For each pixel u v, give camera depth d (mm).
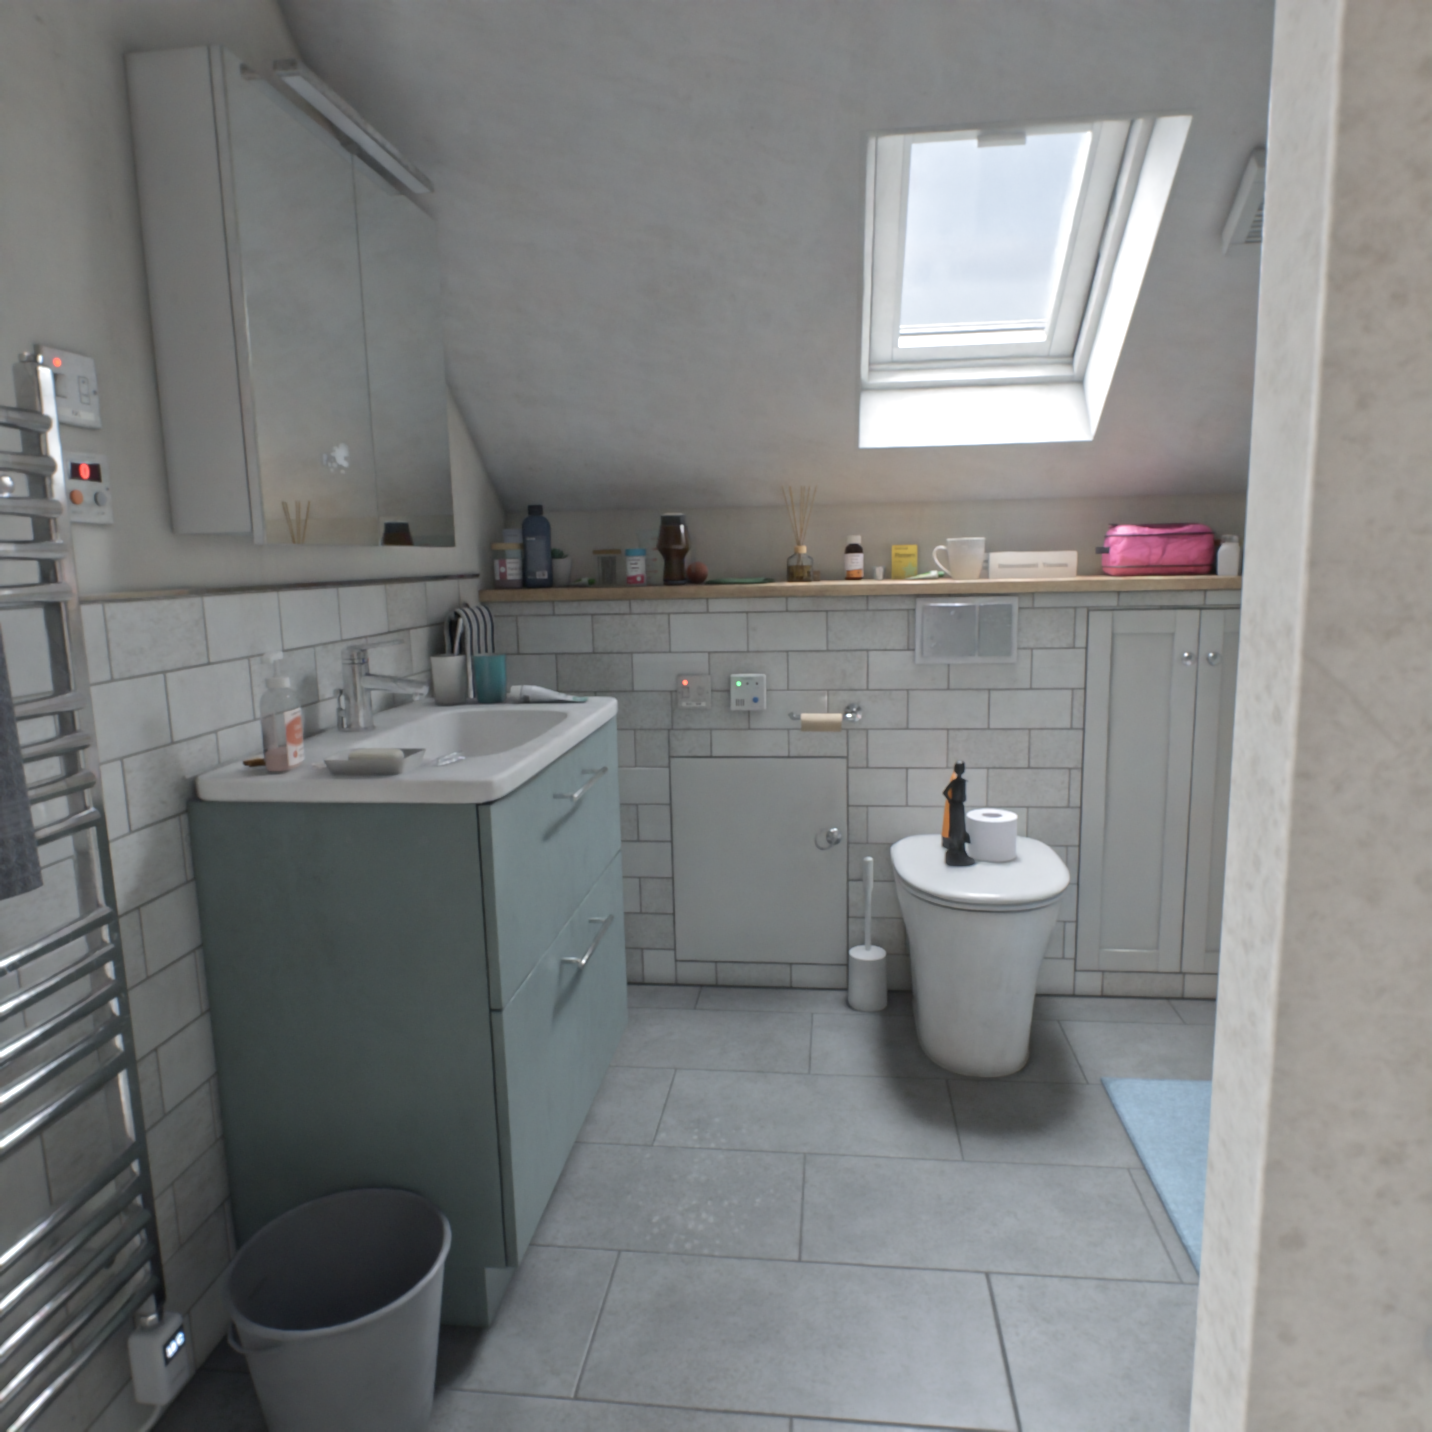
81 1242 1072
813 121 1782
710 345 2239
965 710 2481
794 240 1995
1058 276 2346
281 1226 1370
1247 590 281
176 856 1383
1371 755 253
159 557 1363
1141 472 2522
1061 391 2516
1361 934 261
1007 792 2501
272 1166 1481
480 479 2599
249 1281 1310
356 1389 1207
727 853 2609
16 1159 1109
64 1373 1051
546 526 2566
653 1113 2068
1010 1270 1592
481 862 1374
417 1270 1411
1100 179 2111
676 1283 1580
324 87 1444
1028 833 2512
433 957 1396
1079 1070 2200
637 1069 2248
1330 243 236
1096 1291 1542
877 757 2525
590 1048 1894
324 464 1529
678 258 2046
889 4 1608
